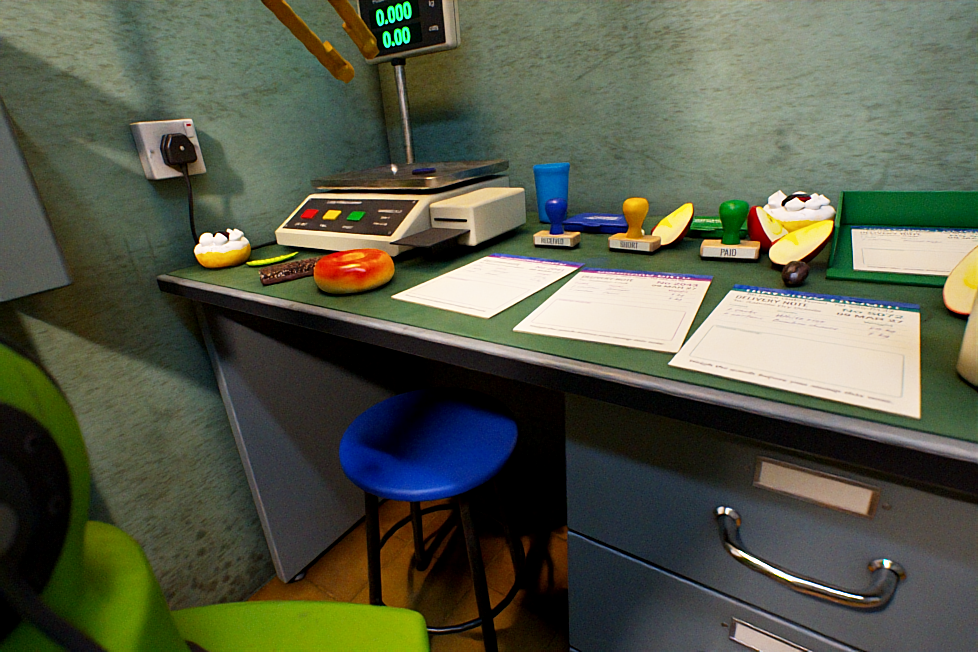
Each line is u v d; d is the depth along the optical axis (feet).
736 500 1.312
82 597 0.620
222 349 3.010
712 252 2.061
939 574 1.095
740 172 2.721
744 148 2.672
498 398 4.174
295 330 3.405
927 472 0.966
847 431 1.027
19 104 2.271
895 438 0.984
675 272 1.989
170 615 0.762
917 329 1.347
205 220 3.009
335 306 1.993
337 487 3.942
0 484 0.507
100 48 2.476
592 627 1.814
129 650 0.606
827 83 2.385
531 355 1.451
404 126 3.546
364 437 2.763
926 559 1.099
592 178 3.207
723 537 1.268
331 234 2.729
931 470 0.961
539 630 3.242
